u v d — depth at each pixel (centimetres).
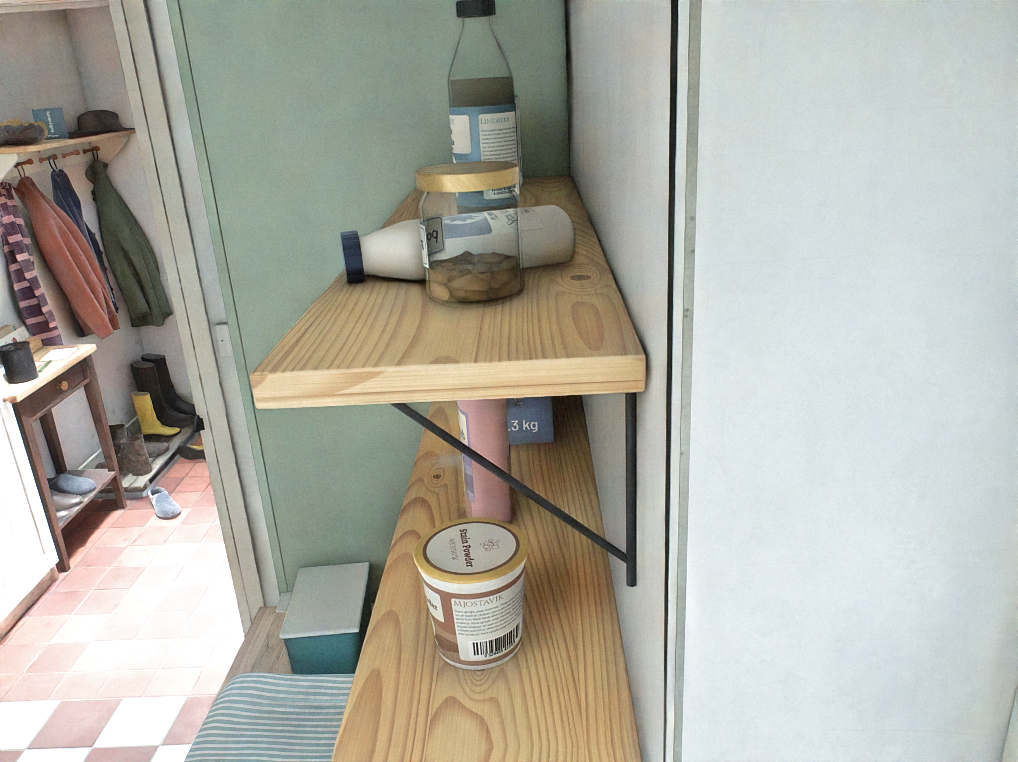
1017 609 45.0
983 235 37.6
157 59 188.2
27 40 375.2
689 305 39.1
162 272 455.3
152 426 440.6
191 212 200.8
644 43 45.0
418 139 124.9
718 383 40.4
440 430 54.1
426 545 70.2
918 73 35.1
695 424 41.3
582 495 96.9
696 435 41.5
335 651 133.8
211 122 124.5
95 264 381.7
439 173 55.6
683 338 39.7
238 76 122.0
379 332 54.4
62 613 309.1
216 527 362.3
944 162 36.4
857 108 35.6
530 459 106.5
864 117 35.8
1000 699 47.3
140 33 184.9
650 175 45.1
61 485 354.1
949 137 36.0
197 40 120.2
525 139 124.6
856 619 45.5
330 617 135.2
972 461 41.8
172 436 442.2
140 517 374.5
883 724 48.1
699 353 39.9
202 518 370.5
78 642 292.7
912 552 43.8
